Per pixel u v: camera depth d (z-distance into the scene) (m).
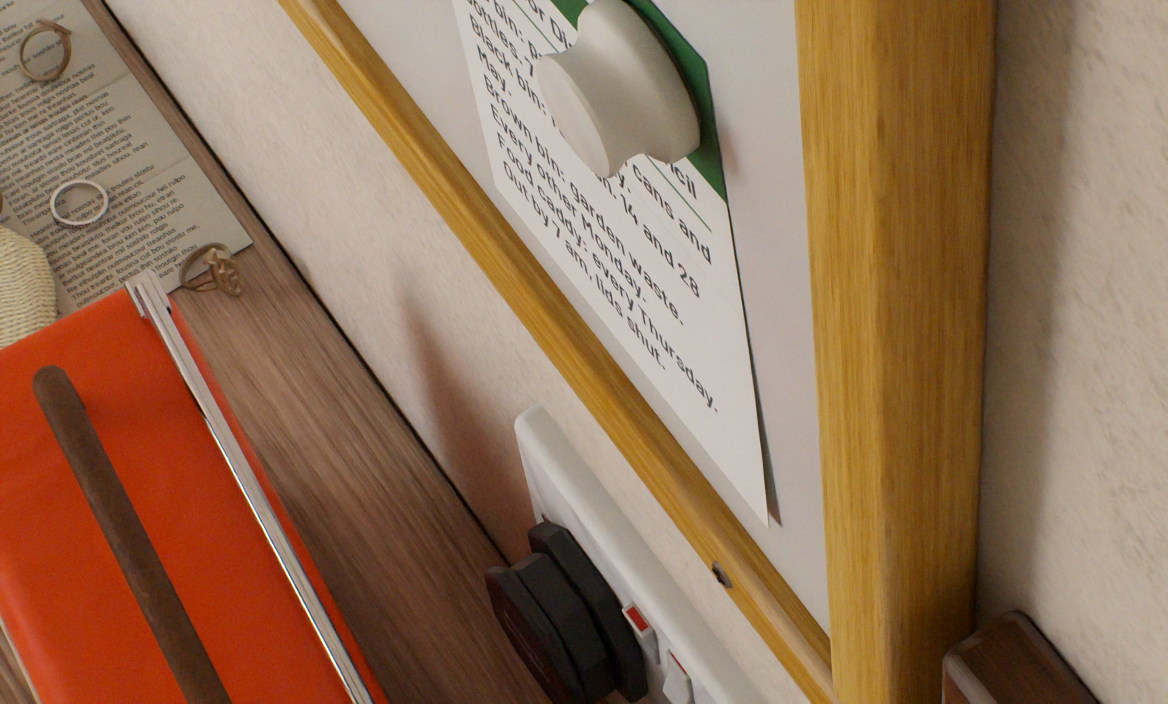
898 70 0.419
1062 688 0.553
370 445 1.063
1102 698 0.550
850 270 0.473
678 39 0.510
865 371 0.494
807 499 0.597
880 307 0.472
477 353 0.893
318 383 1.077
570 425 0.831
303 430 1.068
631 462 0.683
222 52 1.000
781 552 0.638
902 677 0.589
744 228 0.537
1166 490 0.468
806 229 0.506
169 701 0.877
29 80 1.149
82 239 1.113
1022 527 0.538
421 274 0.903
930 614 0.573
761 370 0.576
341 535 1.047
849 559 0.564
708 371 0.606
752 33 0.477
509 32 0.604
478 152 0.686
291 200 1.037
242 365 1.083
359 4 0.711
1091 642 0.539
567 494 0.838
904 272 0.464
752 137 0.505
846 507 0.547
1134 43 0.393
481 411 0.937
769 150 0.501
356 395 1.073
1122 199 0.423
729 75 0.498
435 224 0.846
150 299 0.926
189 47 1.053
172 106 1.140
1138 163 0.412
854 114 0.433
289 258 1.109
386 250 0.932
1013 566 0.555
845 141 0.443
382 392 1.075
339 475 1.059
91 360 0.933
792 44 0.463
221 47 0.996
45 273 1.100
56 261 1.109
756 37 0.476
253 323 1.091
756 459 0.609
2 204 1.117
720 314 0.578
